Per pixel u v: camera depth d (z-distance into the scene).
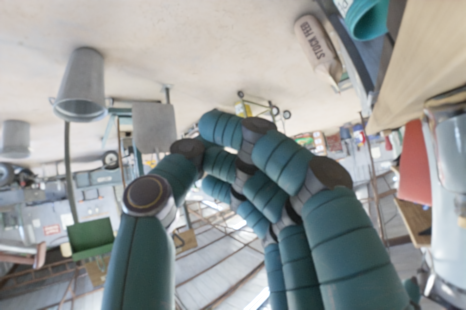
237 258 5.104
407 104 0.073
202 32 0.805
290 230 0.086
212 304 3.171
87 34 0.521
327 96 2.312
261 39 0.952
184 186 0.108
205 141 0.138
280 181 0.084
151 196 0.082
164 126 1.179
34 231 2.725
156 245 0.067
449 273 0.065
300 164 0.075
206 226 7.571
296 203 0.081
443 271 0.071
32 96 0.675
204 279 4.076
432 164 0.095
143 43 0.752
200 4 0.598
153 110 1.106
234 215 8.791
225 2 0.612
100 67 0.677
